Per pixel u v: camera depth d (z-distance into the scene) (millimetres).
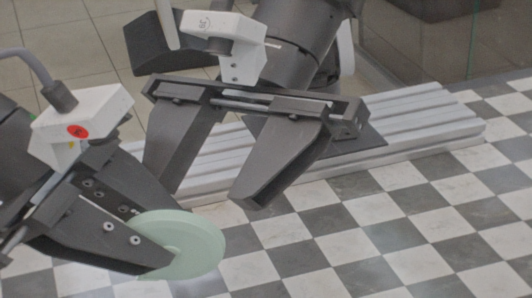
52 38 3150
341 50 756
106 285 727
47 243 404
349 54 758
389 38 2428
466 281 696
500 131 904
